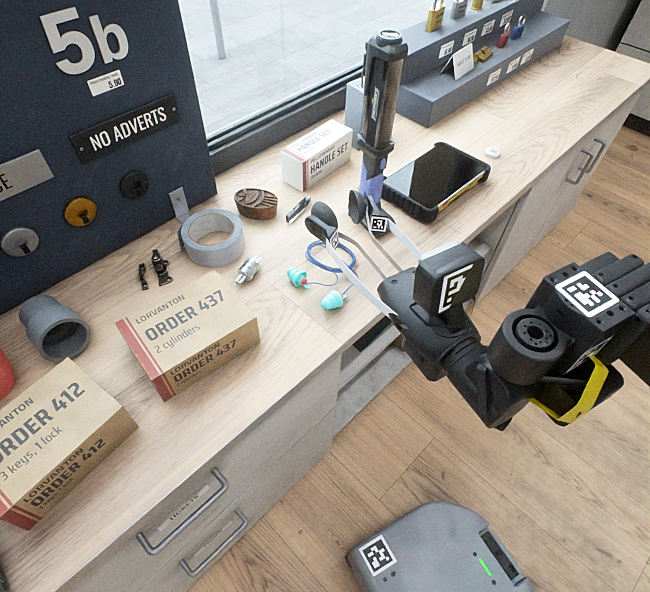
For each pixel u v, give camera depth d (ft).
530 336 1.060
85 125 2.184
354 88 3.118
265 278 2.649
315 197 3.099
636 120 7.416
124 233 2.721
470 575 3.108
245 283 2.623
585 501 3.911
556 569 3.592
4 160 2.019
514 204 3.757
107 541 1.795
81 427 1.845
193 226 2.733
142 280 2.602
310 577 3.536
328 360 2.361
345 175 3.252
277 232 2.884
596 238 5.918
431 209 2.846
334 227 1.597
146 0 2.054
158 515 2.077
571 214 6.200
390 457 4.125
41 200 2.243
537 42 4.192
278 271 2.683
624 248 5.813
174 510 2.179
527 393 1.139
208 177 2.940
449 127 3.658
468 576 3.104
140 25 2.098
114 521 1.840
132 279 2.629
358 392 4.162
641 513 3.857
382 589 3.051
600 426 4.332
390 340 3.558
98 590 2.088
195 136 2.680
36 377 2.233
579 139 3.581
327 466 4.067
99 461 1.968
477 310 5.167
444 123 3.693
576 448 4.197
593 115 3.808
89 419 1.867
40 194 2.222
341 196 3.109
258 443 2.475
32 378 2.229
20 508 1.702
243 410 2.146
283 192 3.126
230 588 3.482
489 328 5.016
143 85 2.274
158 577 2.593
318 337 2.404
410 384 4.581
